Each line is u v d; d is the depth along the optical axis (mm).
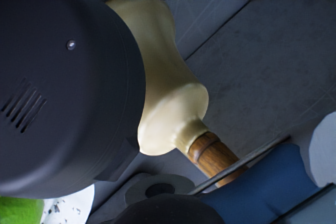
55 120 270
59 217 432
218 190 202
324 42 427
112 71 273
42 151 271
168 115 356
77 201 422
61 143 268
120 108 279
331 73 419
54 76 273
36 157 272
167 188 263
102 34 273
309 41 430
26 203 395
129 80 283
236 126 421
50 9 279
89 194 413
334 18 432
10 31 287
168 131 360
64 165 270
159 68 362
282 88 423
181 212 187
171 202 191
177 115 358
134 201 259
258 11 447
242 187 200
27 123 277
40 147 272
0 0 292
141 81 290
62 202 427
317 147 201
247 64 434
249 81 430
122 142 287
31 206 398
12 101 281
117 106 277
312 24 434
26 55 281
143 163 496
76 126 266
